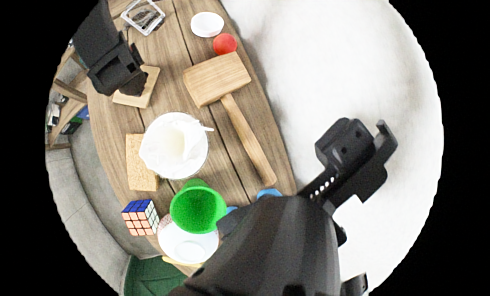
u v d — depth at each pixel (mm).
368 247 155
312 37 158
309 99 229
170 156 147
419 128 61
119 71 105
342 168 60
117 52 84
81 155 606
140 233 167
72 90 232
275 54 248
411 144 78
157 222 216
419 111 56
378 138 52
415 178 70
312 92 216
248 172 311
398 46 50
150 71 218
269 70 289
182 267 238
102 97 182
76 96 278
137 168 198
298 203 56
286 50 218
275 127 338
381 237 124
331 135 74
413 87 55
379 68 94
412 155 77
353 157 57
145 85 216
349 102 159
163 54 236
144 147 124
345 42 118
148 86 218
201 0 257
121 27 175
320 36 145
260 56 291
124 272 424
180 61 252
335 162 62
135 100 209
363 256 166
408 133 81
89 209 550
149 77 218
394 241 83
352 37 104
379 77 99
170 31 236
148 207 199
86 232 333
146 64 223
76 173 548
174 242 188
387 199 123
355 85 138
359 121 55
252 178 314
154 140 135
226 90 235
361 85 129
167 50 239
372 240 147
